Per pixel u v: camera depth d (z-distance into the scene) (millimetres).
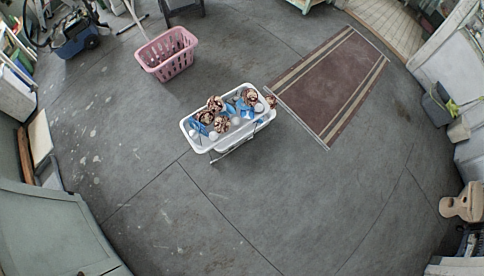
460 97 1032
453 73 1004
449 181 1083
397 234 958
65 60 1409
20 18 1220
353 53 1493
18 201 394
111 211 990
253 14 1601
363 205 1046
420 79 1431
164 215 1008
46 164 1029
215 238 977
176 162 1118
